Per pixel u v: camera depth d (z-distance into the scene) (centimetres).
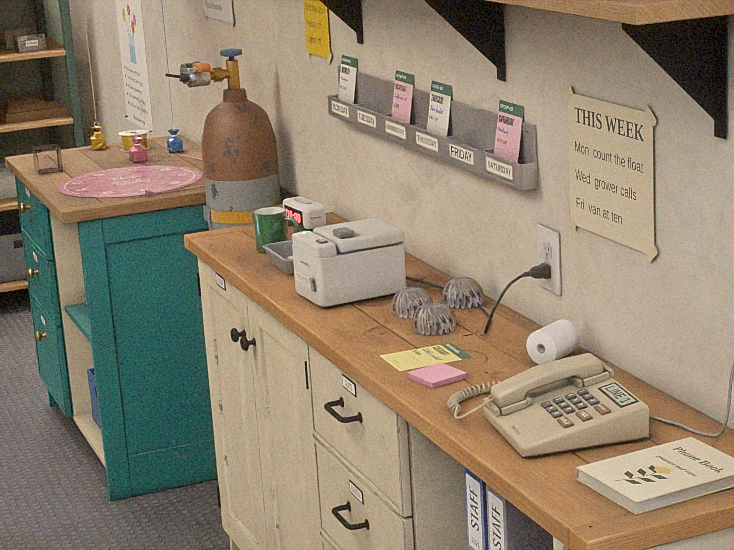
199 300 453.1
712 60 231.6
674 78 229.8
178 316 451.8
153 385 453.8
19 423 524.4
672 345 258.9
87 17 647.0
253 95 451.5
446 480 282.1
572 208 282.5
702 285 247.6
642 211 260.0
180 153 502.0
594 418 240.3
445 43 323.2
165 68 540.7
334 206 402.2
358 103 373.4
